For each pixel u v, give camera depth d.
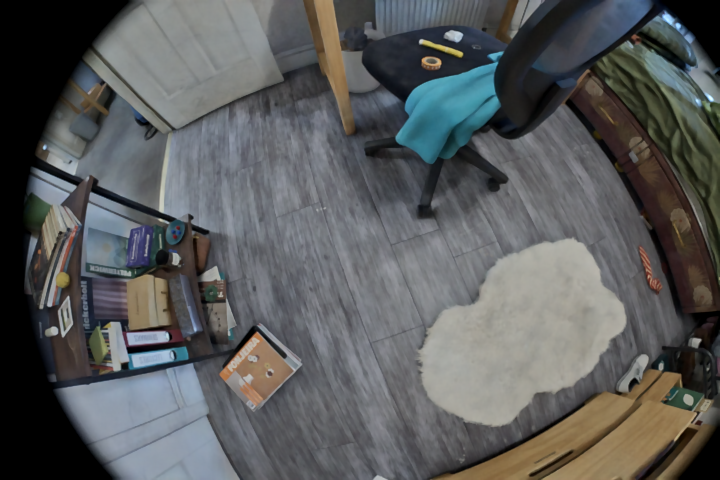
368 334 0.796
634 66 0.589
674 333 0.773
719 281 0.515
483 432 0.701
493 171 0.850
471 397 0.700
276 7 0.730
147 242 0.585
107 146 1.061
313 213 0.905
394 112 1.042
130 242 0.564
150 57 0.563
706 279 0.591
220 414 0.688
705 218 0.554
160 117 0.920
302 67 1.153
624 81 0.680
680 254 0.728
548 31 0.179
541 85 0.336
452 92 0.439
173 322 0.593
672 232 0.753
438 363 0.730
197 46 0.665
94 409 0.255
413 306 0.823
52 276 0.214
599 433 0.482
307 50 1.053
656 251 0.890
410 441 0.694
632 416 0.438
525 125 0.471
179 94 0.843
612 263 0.870
